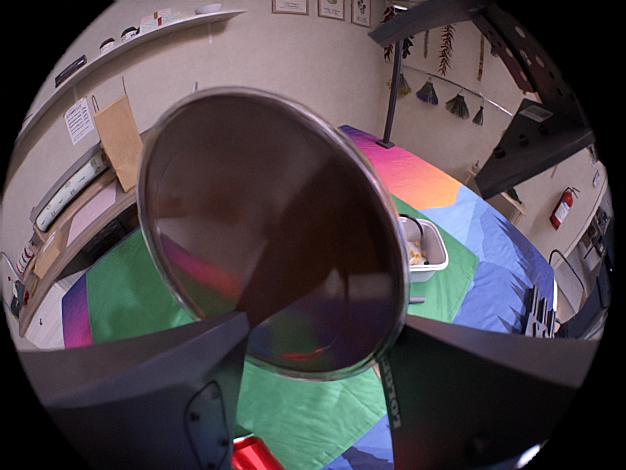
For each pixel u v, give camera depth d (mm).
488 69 820
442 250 374
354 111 1857
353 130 859
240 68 924
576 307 819
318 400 278
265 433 240
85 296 362
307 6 762
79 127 438
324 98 1513
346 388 289
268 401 276
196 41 622
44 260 306
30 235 352
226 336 64
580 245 1432
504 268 408
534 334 243
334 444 227
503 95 877
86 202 550
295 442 231
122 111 368
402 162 692
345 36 1142
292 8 739
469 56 876
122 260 442
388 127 703
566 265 1238
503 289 371
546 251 1164
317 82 1355
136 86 578
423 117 1731
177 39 539
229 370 62
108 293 377
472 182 1704
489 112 1119
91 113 458
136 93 606
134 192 532
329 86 1454
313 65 1216
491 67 777
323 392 286
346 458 209
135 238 490
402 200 558
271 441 231
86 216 487
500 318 327
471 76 1020
